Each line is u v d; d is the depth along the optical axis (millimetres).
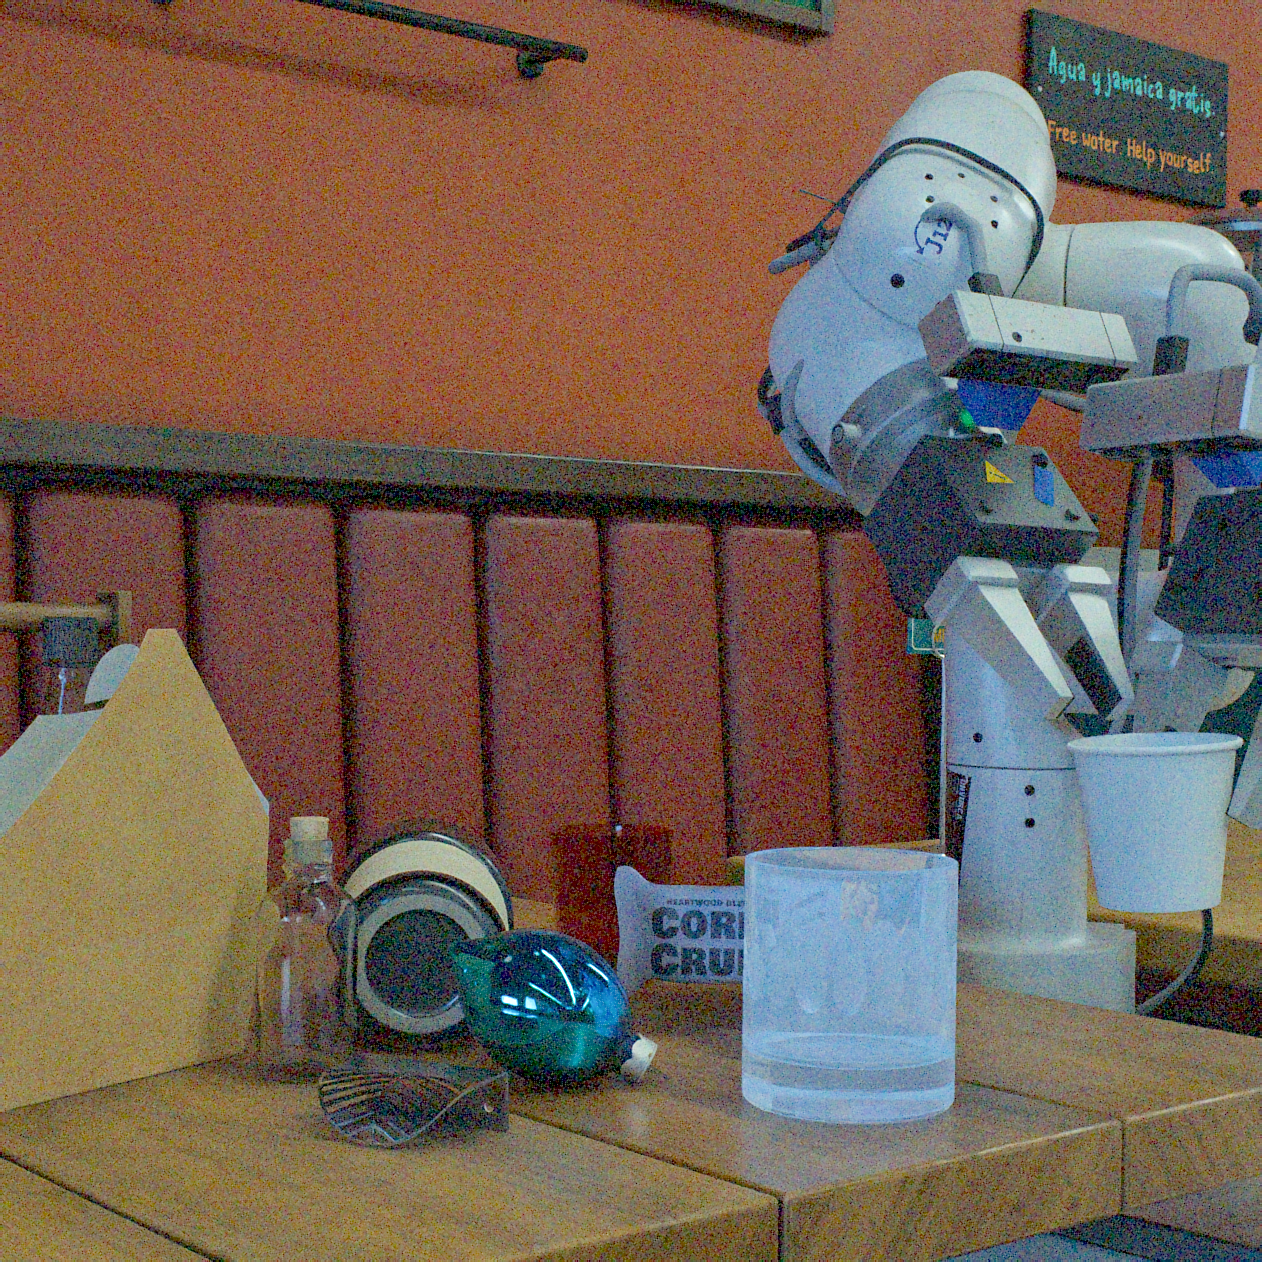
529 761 2168
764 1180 710
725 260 2458
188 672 833
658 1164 729
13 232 1919
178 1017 858
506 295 2264
